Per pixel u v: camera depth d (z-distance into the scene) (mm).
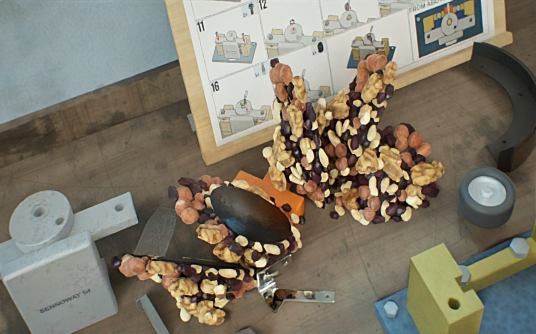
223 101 811
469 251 709
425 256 610
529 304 649
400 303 664
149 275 647
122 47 842
